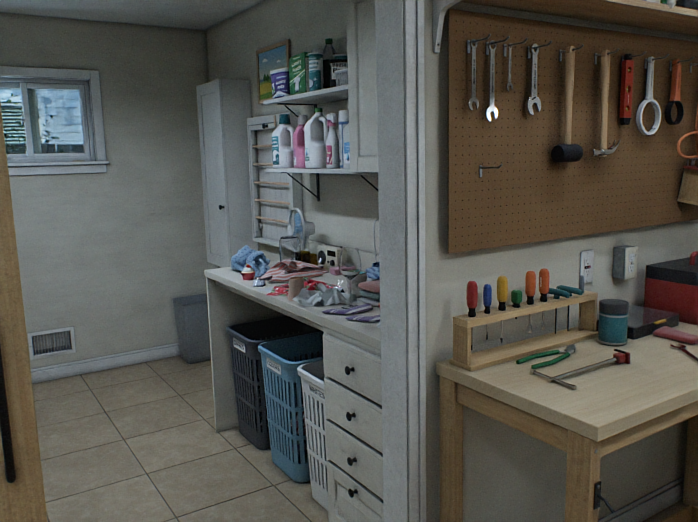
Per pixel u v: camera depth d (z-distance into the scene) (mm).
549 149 1955
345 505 2305
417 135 1702
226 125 4083
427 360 1838
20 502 1227
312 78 3009
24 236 4209
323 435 2619
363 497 2188
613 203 2163
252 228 4200
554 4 1792
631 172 2196
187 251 4827
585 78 2004
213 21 4388
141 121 4523
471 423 1971
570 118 1922
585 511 1442
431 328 1831
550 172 1970
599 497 1436
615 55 2070
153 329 4760
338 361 2229
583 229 2093
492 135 1817
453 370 1775
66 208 4327
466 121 1757
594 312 2046
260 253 3283
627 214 2214
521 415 1590
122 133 4463
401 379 1820
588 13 1922
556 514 2268
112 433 3518
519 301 1868
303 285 2610
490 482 2054
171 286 4793
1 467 1201
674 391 1575
